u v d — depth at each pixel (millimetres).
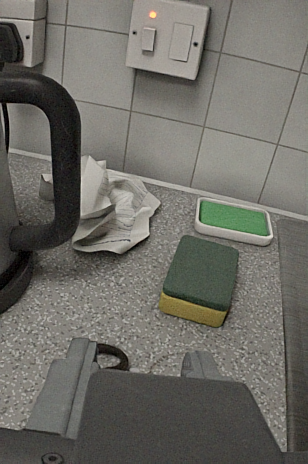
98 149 587
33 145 603
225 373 351
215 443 57
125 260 452
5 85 276
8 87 276
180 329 384
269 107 508
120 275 432
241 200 590
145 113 544
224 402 69
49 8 483
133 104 540
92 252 454
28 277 393
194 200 578
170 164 580
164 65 469
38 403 112
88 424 58
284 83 487
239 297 432
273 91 495
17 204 505
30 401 299
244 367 359
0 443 78
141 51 464
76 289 405
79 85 537
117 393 68
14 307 372
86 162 481
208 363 155
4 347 335
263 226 524
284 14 440
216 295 383
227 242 509
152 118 546
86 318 377
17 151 611
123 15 475
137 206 513
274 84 490
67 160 310
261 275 467
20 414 289
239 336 388
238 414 66
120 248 445
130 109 544
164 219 528
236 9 448
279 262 492
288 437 304
